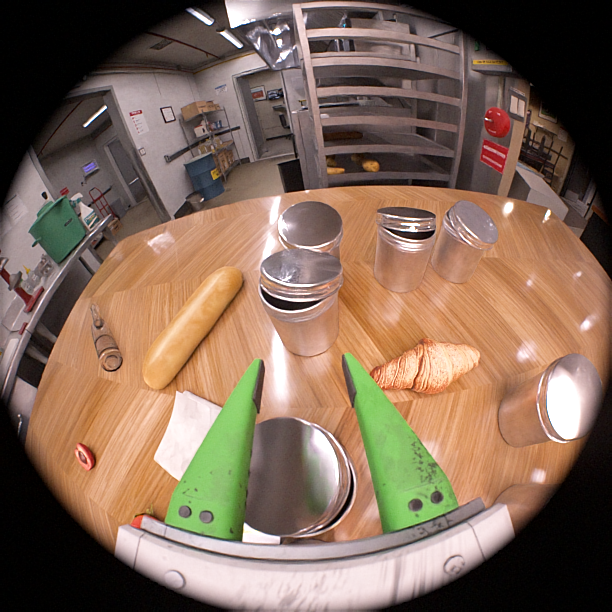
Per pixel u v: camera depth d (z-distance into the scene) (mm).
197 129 2533
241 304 348
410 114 848
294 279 193
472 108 464
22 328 403
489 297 276
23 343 376
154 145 1933
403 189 536
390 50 577
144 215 3528
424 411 204
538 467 104
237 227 514
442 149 660
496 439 154
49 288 553
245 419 78
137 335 343
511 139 400
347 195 538
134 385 276
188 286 403
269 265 215
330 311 220
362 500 156
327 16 830
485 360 220
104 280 521
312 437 119
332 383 247
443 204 467
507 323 241
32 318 443
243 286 374
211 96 2796
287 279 193
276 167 3474
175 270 449
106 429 224
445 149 705
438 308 284
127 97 1181
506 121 329
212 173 2747
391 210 266
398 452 58
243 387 95
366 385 92
